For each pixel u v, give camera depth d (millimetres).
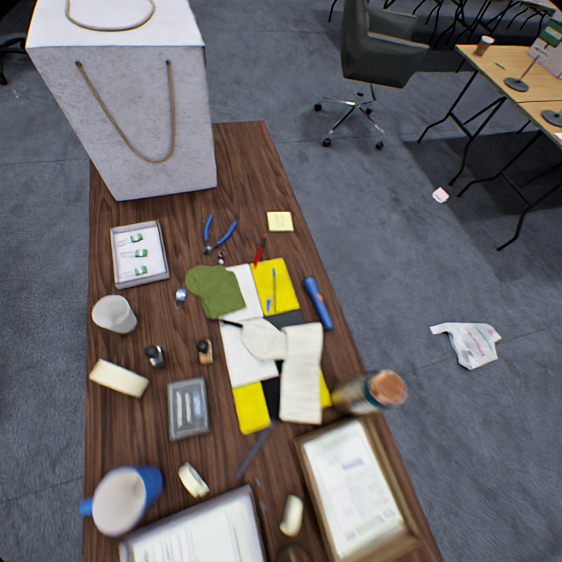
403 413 1437
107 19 611
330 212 2020
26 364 1323
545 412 1536
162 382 670
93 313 637
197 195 953
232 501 579
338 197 2102
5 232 1625
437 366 1579
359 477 625
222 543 545
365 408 530
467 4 4561
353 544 570
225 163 1043
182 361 698
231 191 981
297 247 904
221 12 3294
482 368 1608
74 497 1126
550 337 1765
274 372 713
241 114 2430
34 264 1556
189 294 783
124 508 526
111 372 564
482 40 1813
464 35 3910
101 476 574
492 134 2797
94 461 584
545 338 1757
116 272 771
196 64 639
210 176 932
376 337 1614
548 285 1964
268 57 2949
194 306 768
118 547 501
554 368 1668
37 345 1366
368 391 496
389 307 1717
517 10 4822
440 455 1367
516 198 2371
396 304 1733
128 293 761
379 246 1931
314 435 623
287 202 990
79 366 1346
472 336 1661
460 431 1432
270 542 560
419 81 3123
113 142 732
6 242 1597
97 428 611
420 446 1374
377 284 1783
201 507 556
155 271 798
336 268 1800
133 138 739
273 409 672
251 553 544
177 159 835
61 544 1059
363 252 1889
